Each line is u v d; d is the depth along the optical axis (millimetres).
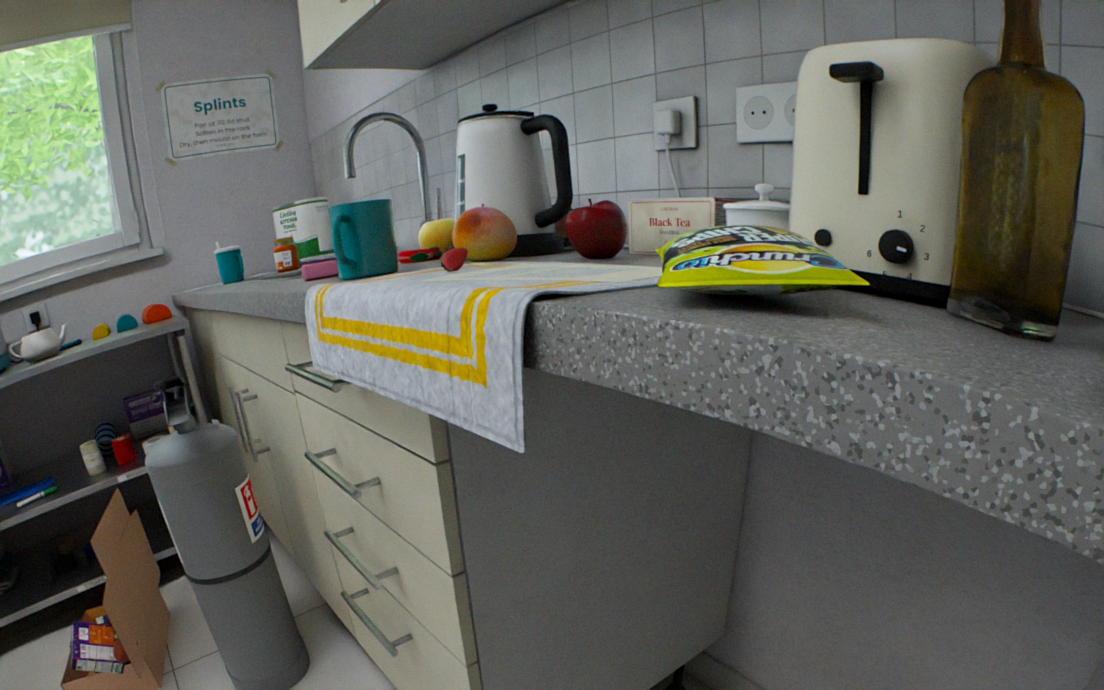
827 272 247
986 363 180
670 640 1011
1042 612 607
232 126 1640
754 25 582
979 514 648
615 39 757
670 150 794
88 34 1168
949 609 728
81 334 1648
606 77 811
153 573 1522
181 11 1318
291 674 1298
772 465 910
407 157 1369
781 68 591
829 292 353
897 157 288
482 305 337
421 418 565
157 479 992
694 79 697
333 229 599
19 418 1612
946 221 286
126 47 1281
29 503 1385
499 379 344
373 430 684
